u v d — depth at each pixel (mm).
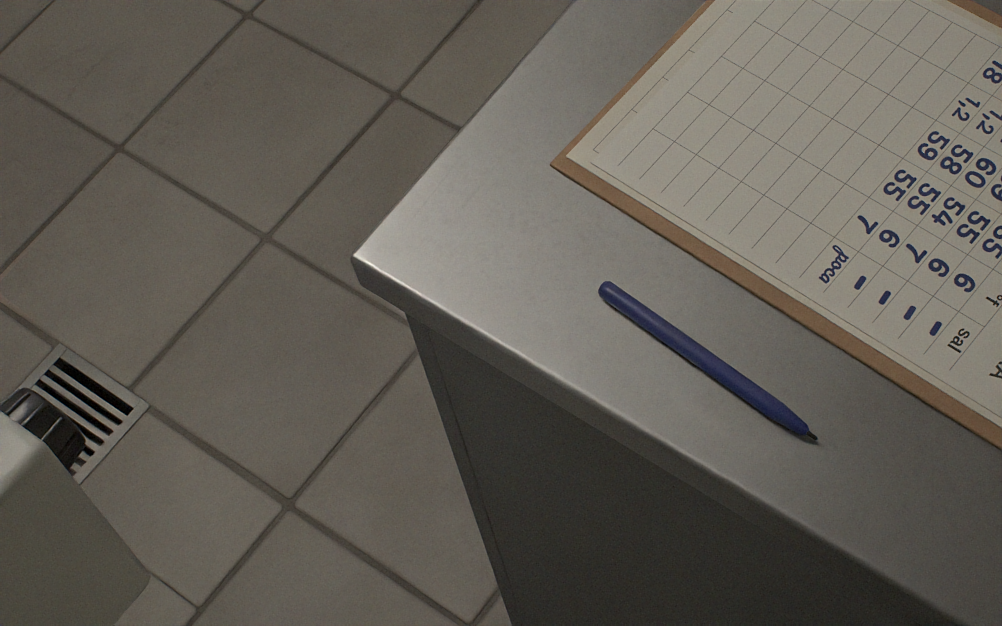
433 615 1754
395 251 928
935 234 882
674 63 963
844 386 851
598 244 913
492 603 1755
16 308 2020
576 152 940
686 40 970
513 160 948
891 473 824
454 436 1085
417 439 1860
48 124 2157
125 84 2174
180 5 2231
